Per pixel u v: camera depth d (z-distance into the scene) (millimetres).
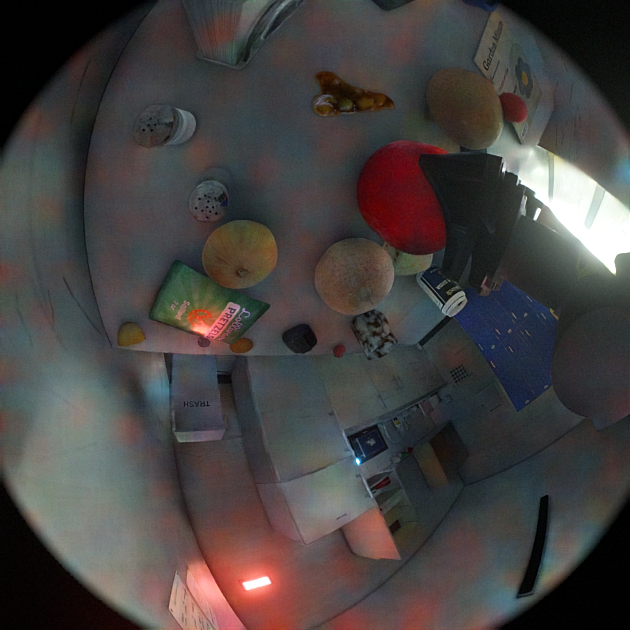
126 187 122
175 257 213
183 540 396
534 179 1177
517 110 98
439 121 139
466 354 2600
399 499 1381
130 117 70
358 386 1891
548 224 151
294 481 935
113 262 169
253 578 562
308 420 1295
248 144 154
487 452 1953
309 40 72
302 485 934
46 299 77
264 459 1081
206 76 78
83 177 87
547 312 1374
